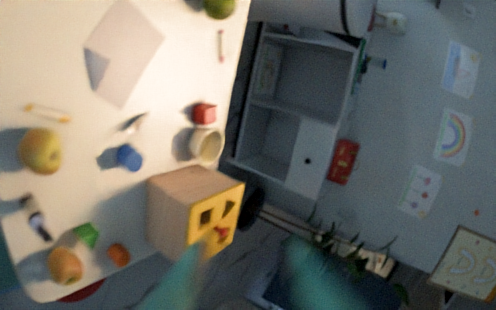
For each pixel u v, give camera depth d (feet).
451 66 3.898
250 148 5.816
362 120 5.052
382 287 10.989
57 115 1.028
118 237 1.643
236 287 8.930
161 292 0.294
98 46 1.117
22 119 0.891
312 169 4.618
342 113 4.255
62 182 1.179
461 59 3.754
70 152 1.181
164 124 1.716
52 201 1.144
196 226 1.624
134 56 1.329
